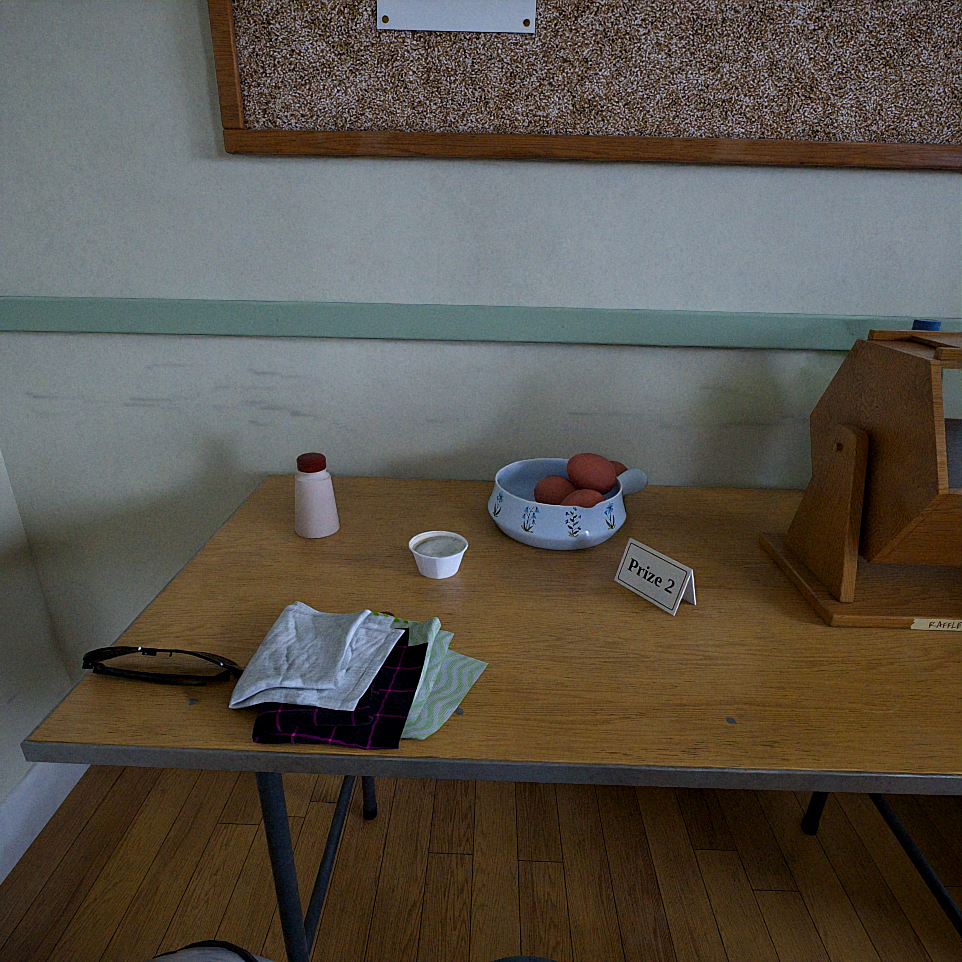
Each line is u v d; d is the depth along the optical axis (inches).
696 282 37.02
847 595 26.95
